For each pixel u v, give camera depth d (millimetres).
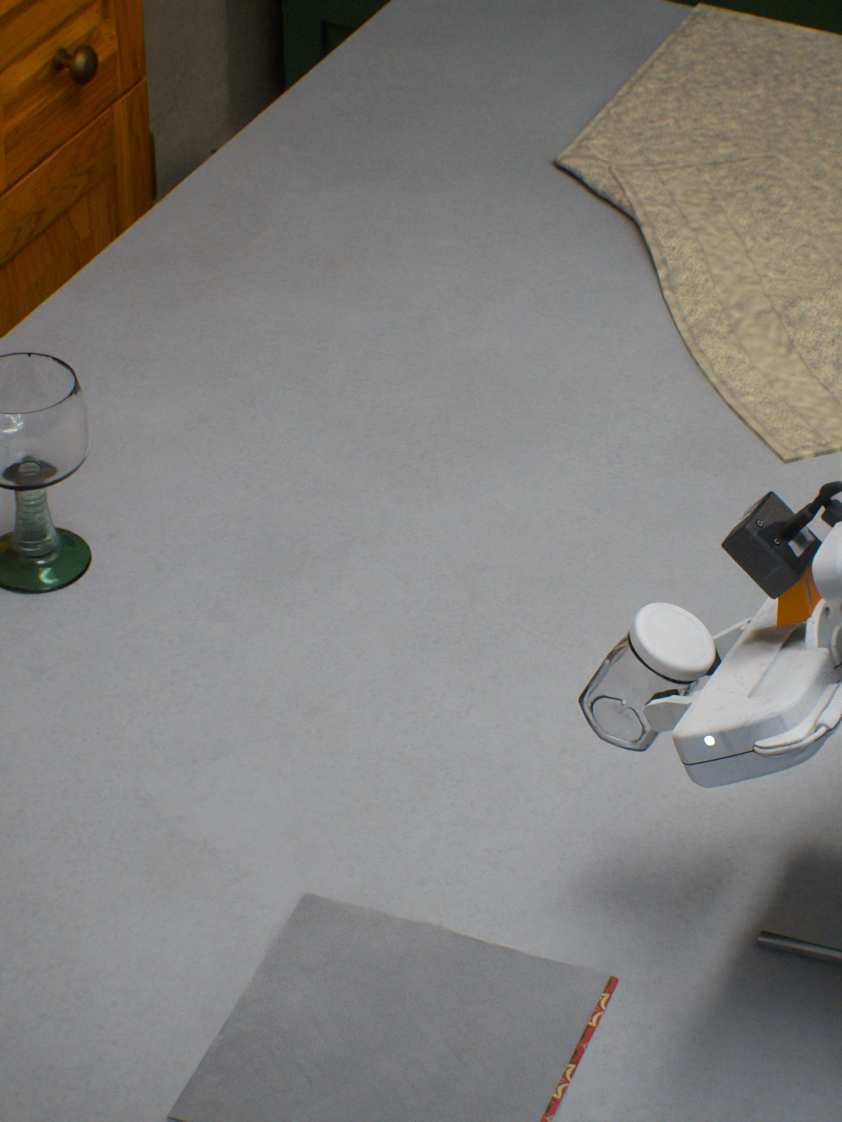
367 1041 1714
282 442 2194
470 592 2052
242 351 2291
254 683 1973
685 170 2489
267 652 1999
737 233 2406
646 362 2281
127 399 2238
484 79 2641
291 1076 1692
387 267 2389
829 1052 1711
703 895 1814
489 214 2456
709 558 2084
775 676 1638
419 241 2421
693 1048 1713
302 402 2236
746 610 2037
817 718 1597
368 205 2466
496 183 2496
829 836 1856
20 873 1827
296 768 1906
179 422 2214
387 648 2003
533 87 2630
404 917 1798
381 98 2613
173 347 2295
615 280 2375
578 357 2286
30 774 1900
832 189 2481
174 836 1854
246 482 2154
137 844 1848
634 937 1785
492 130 2568
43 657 1994
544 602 2043
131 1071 1698
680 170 2489
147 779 1897
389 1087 1686
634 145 2539
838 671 1656
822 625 1652
